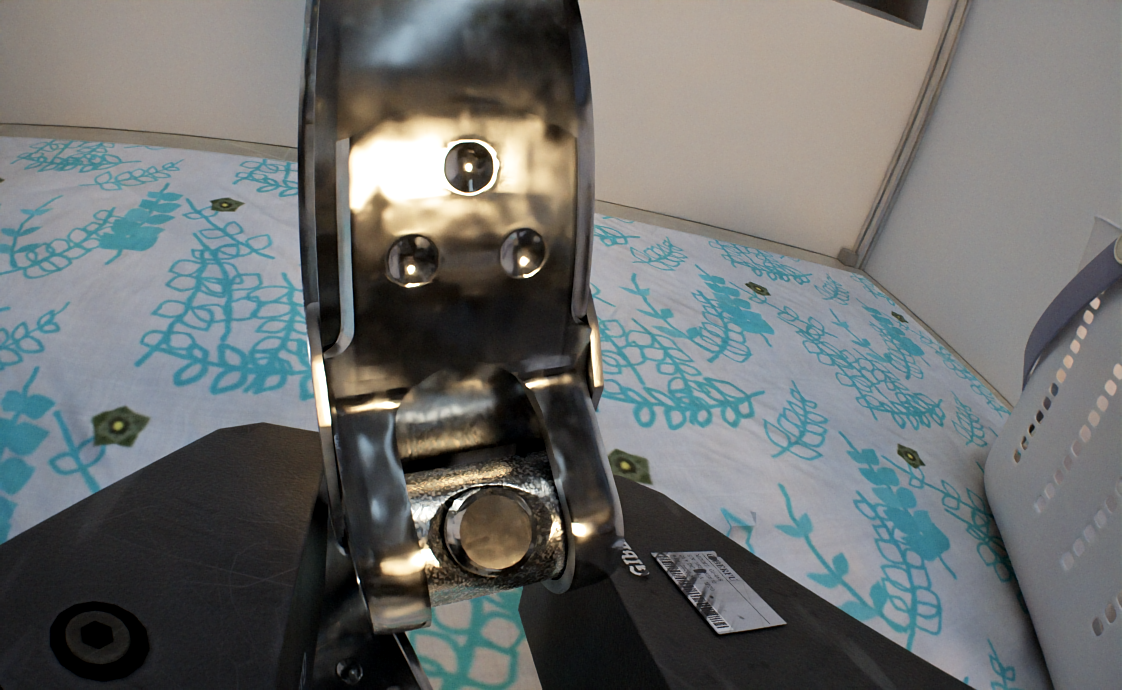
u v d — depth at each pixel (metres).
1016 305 0.531
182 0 0.384
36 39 0.334
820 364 0.442
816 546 0.261
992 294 0.563
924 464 0.359
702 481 0.281
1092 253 0.263
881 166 0.697
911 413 0.421
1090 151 0.438
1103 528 0.194
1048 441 0.267
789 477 0.304
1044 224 0.499
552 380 0.056
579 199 0.052
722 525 0.248
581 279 0.055
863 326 0.556
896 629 0.222
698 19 0.537
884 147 0.682
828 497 0.298
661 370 0.360
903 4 0.118
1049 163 0.491
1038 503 0.352
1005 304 0.546
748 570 0.064
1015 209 0.536
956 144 0.616
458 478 0.053
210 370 0.233
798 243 0.724
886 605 0.234
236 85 0.446
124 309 0.240
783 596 0.059
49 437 0.162
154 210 0.326
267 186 0.408
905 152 0.674
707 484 0.280
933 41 0.614
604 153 0.591
